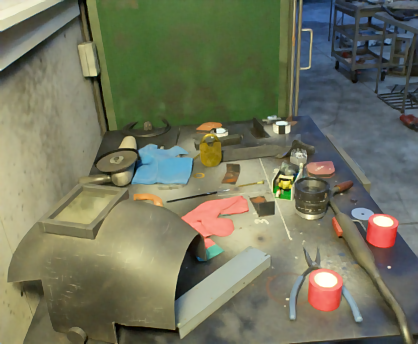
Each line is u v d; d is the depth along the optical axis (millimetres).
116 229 712
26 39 933
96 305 712
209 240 975
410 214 2502
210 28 1524
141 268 684
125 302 691
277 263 905
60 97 1196
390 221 939
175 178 1239
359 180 1292
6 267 791
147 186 1227
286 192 1146
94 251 697
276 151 1360
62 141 1181
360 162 3096
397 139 3395
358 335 734
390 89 4445
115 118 1657
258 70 1603
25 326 853
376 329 743
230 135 1447
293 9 1504
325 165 1244
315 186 1042
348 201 1097
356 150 3269
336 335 736
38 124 1010
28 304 875
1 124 816
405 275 853
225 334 751
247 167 1292
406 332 719
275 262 908
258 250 904
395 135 3462
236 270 854
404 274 856
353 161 1389
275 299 816
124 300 690
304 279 850
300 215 1038
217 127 1508
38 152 995
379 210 1054
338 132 3582
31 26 970
